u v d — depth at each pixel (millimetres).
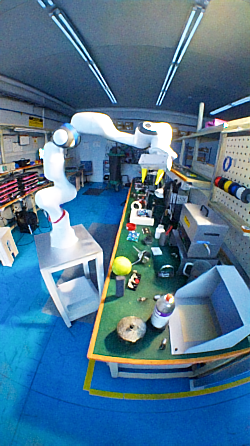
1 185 1600
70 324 1052
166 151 638
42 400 477
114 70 2040
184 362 361
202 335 443
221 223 628
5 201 1713
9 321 981
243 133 795
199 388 615
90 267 1779
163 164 610
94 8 556
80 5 489
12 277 1453
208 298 602
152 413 486
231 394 503
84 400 551
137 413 490
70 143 608
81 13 604
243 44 721
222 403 459
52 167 676
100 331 468
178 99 3309
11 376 559
